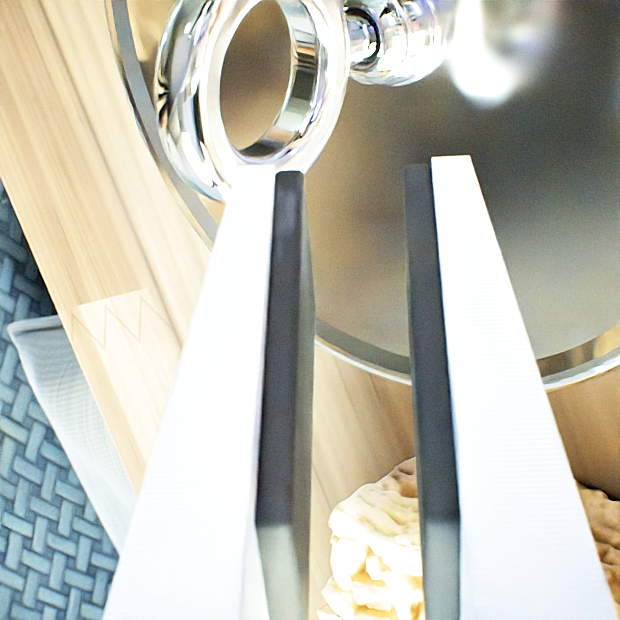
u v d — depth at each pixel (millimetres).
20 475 645
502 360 78
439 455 75
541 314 127
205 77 103
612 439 149
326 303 144
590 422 150
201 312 83
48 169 192
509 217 125
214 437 74
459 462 72
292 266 88
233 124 142
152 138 150
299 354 84
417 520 147
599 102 115
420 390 79
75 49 179
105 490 551
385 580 146
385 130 130
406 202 93
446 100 125
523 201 124
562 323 126
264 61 137
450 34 122
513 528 68
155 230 182
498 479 70
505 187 124
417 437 80
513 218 125
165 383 193
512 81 120
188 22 102
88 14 175
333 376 172
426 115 127
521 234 125
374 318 140
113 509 554
